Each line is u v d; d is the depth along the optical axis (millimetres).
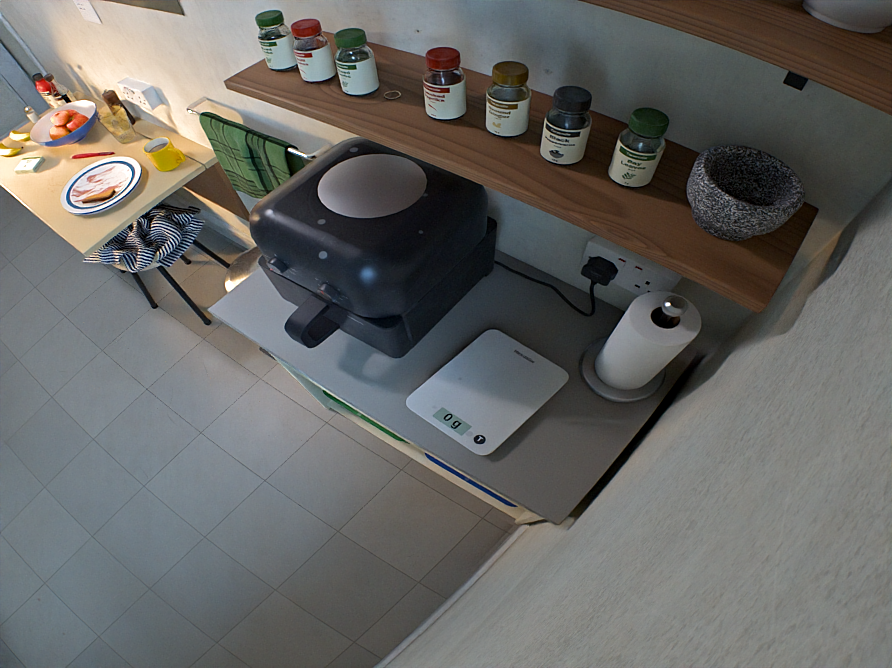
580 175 569
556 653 337
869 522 157
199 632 1465
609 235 537
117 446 1802
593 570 469
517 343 951
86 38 1272
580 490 835
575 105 487
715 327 864
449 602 1402
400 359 965
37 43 1547
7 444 1809
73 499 1699
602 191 556
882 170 445
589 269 830
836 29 272
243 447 1792
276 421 1835
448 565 1573
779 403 368
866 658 110
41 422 1855
